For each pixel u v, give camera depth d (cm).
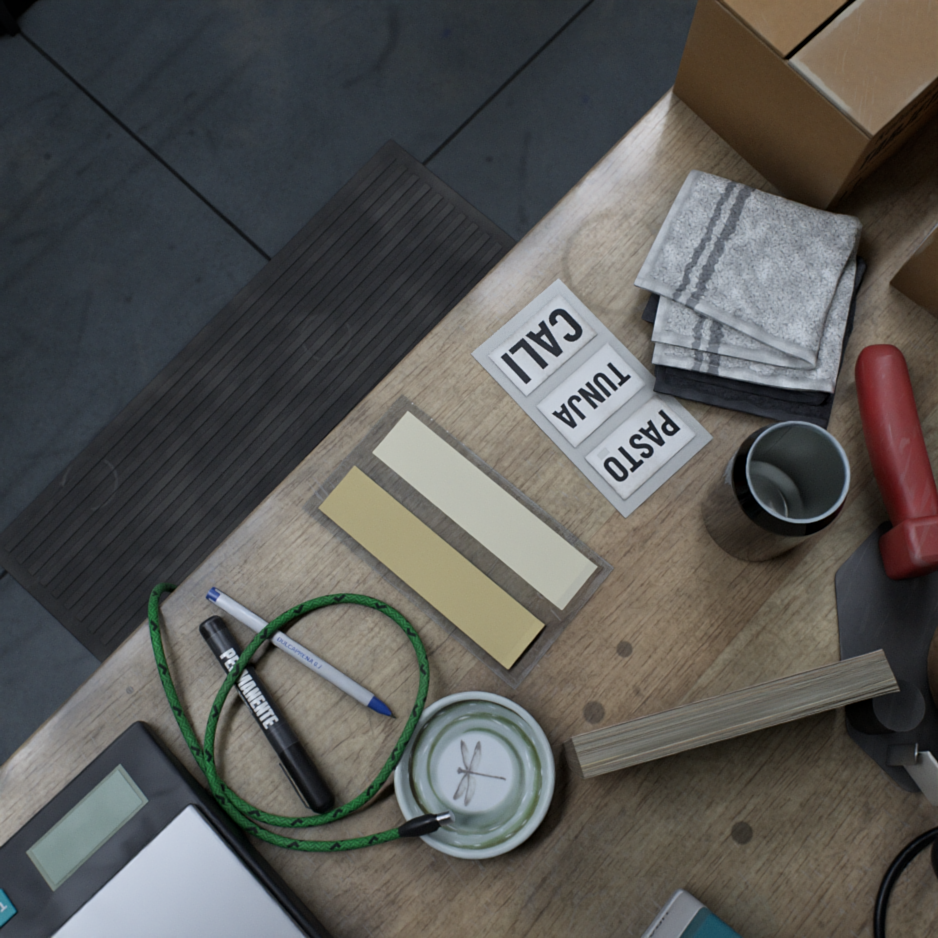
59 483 160.7
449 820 65.5
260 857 67.4
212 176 171.8
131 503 160.1
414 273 167.9
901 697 64.9
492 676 71.2
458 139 173.2
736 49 70.8
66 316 166.7
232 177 171.8
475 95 174.8
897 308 76.7
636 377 75.5
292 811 69.4
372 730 70.5
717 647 71.6
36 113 174.2
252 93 175.0
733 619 72.0
